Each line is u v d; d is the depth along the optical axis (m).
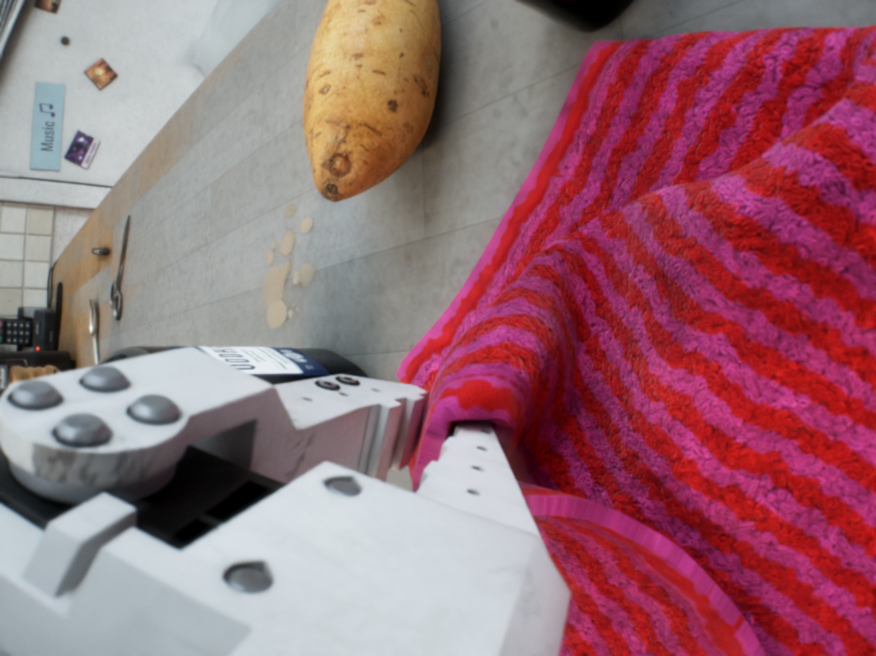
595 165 0.178
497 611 0.056
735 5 0.149
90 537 0.053
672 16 0.164
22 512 0.058
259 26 0.380
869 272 0.102
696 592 0.133
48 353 0.826
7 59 1.088
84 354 0.807
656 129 0.159
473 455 0.109
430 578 0.059
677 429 0.139
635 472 0.153
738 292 0.121
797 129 0.129
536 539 0.071
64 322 0.969
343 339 0.289
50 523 0.053
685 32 0.161
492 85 0.219
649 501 0.150
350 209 0.287
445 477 0.097
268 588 0.053
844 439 0.119
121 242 0.642
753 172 0.114
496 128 0.217
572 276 0.166
